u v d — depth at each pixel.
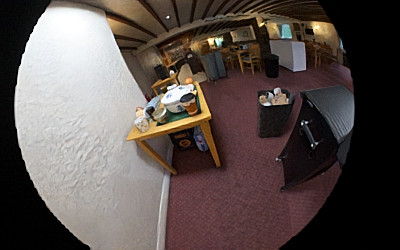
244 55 2.966
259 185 0.500
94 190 0.226
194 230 0.354
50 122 0.136
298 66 1.205
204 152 1.100
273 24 3.763
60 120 0.201
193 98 0.485
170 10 1.390
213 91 2.371
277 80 1.561
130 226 0.220
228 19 2.389
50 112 0.144
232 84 2.283
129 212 0.309
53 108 0.166
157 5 1.042
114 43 0.737
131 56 2.991
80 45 0.331
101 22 0.507
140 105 0.991
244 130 1.097
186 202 0.640
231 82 2.401
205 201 0.598
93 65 0.479
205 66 2.700
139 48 2.972
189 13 1.824
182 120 0.552
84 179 0.212
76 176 0.177
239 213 0.374
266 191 0.413
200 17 2.325
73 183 0.137
